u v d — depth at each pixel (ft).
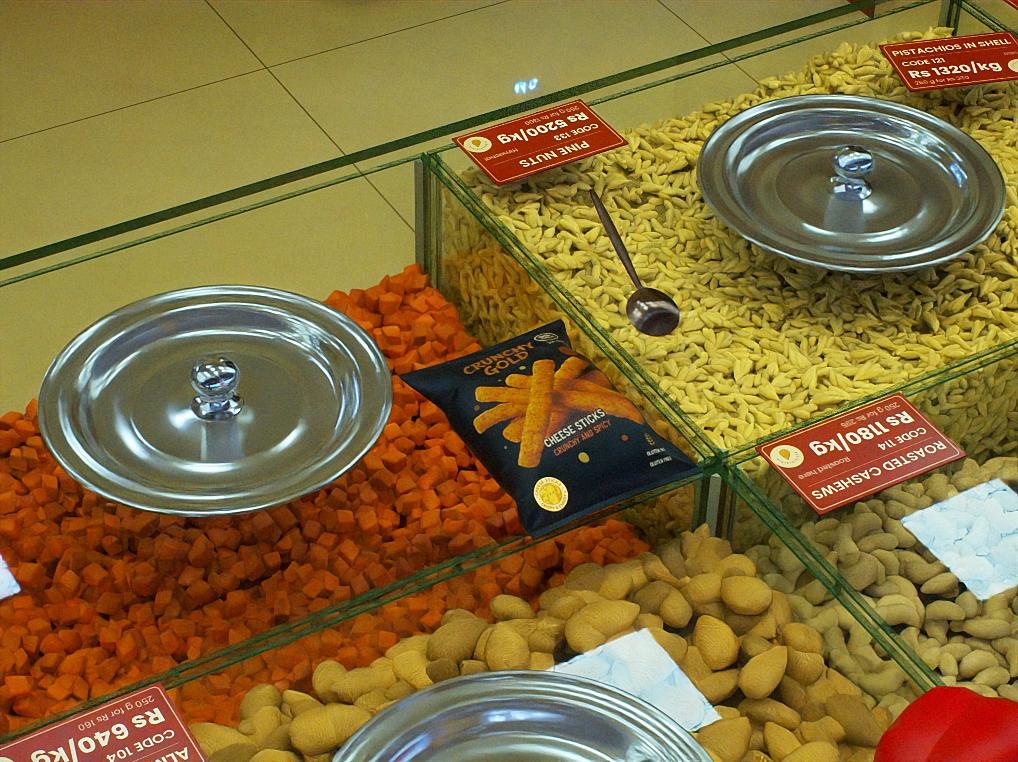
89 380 3.789
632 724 3.186
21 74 10.024
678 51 10.286
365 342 3.863
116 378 3.825
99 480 3.573
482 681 3.247
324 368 3.855
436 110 9.852
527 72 10.117
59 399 3.729
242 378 3.823
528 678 3.254
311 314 3.923
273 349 3.895
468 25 10.435
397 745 3.153
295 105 9.863
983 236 4.139
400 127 9.739
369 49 10.249
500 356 3.699
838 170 4.241
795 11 10.595
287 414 3.754
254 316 3.934
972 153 4.366
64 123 9.715
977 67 4.622
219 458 3.664
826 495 3.579
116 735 3.155
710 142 4.374
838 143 4.442
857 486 3.597
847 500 3.571
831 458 3.650
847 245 4.171
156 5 10.527
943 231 4.208
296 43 10.278
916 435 3.699
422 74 10.086
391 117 9.801
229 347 3.896
